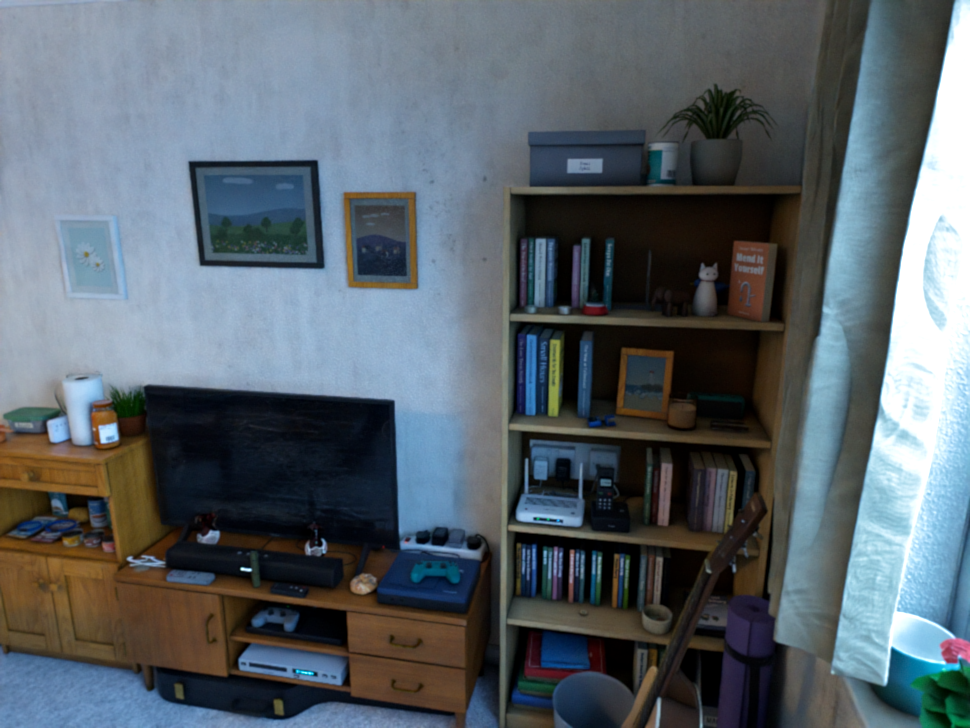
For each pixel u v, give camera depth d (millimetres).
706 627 1939
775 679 1850
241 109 2133
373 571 2169
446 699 2003
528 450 2188
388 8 1967
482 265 2095
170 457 2282
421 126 2030
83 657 2432
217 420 2208
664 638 1933
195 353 2386
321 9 2007
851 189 951
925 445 956
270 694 2147
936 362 932
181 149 2208
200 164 2184
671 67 1852
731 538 1332
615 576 2050
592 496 2132
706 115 1646
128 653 2220
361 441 2117
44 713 2207
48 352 2514
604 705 1997
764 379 1851
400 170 2076
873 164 938
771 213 1867
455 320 2157
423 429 2275
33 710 2220
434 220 2092
